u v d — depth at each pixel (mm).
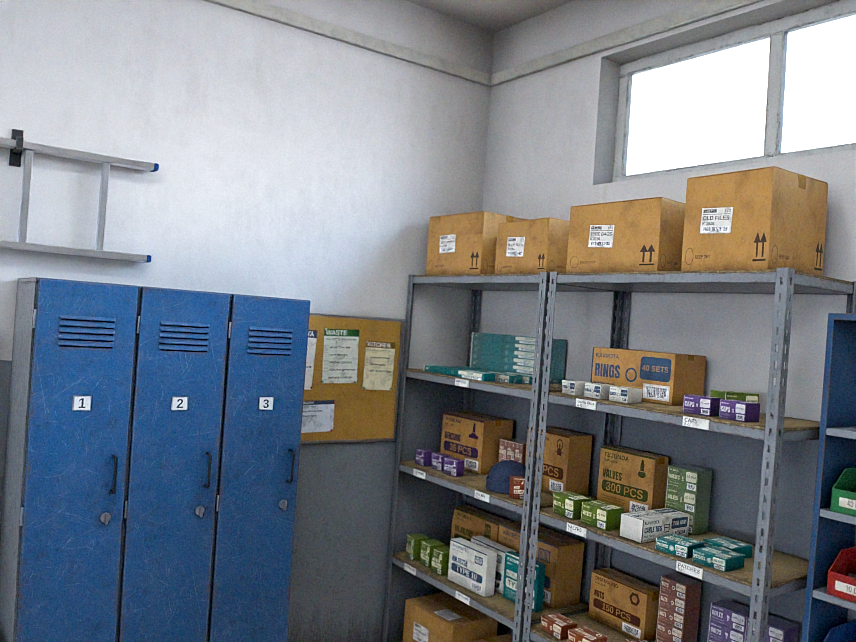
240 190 3366
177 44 3178
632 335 3257
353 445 3749
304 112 3527
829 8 2750
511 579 3312
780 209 2355
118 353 2599
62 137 2939
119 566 2626
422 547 3734
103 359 2571
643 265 2717
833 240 2568
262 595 2940
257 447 2906
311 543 3637
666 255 2703
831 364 2289
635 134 3508
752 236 2385
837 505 2247
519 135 3939
